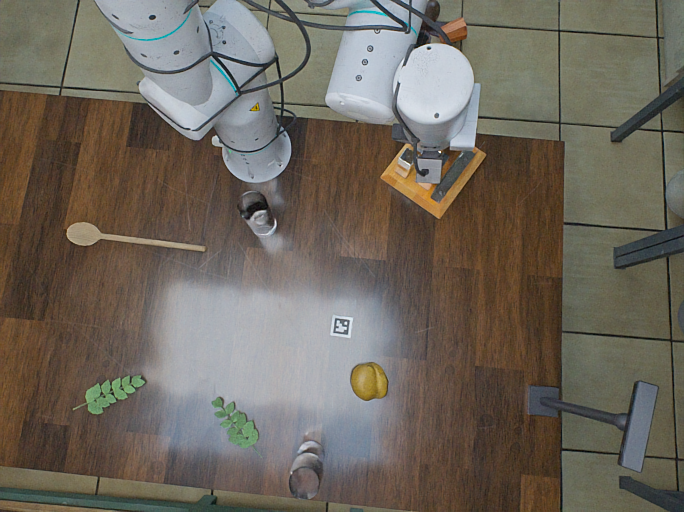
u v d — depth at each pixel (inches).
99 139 44.95
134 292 42.34
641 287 69.97
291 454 39.82
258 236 43.18
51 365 41.24
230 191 43.96
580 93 75.55
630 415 27.46
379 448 39.86
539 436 39.96
